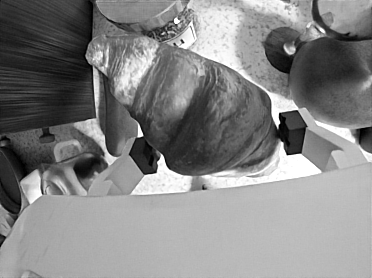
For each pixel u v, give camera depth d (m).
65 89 0.208
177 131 0.073
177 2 0.122
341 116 0.140
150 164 0.101
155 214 0.055
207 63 0.069
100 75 0.268
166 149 0.082
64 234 0.057
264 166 0.094
